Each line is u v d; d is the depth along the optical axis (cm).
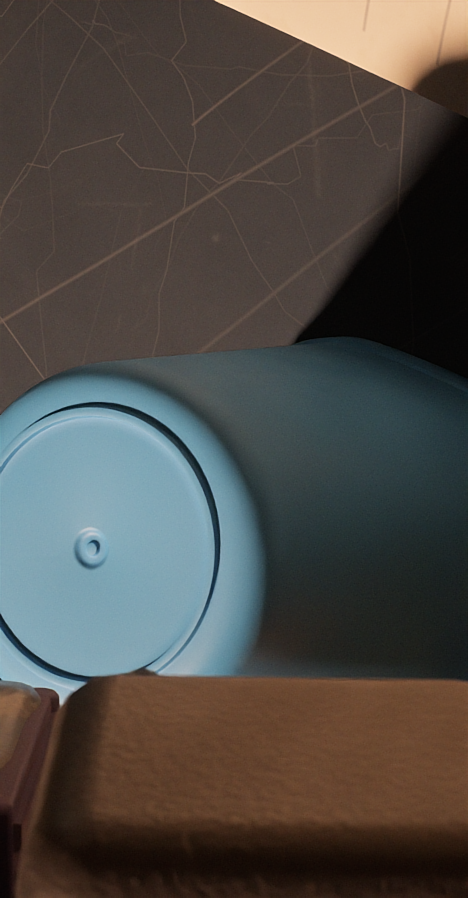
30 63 38.7
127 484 26.1
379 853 7.7
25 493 26.9
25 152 38.7
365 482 27.8
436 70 31.2
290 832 7.8
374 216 35.4
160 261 37.3
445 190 34.8
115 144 37.8
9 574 27.0
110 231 37.8
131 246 37.6
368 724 9.1
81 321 38.1
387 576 28.4
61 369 38.2
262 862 7.6
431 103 34.9
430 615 30.2
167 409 25.9
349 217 35.6
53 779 8.5
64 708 9.6
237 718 9.2
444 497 29.7
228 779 8.3
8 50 38.9
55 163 38.4
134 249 37.6
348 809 8.0
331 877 7.6
